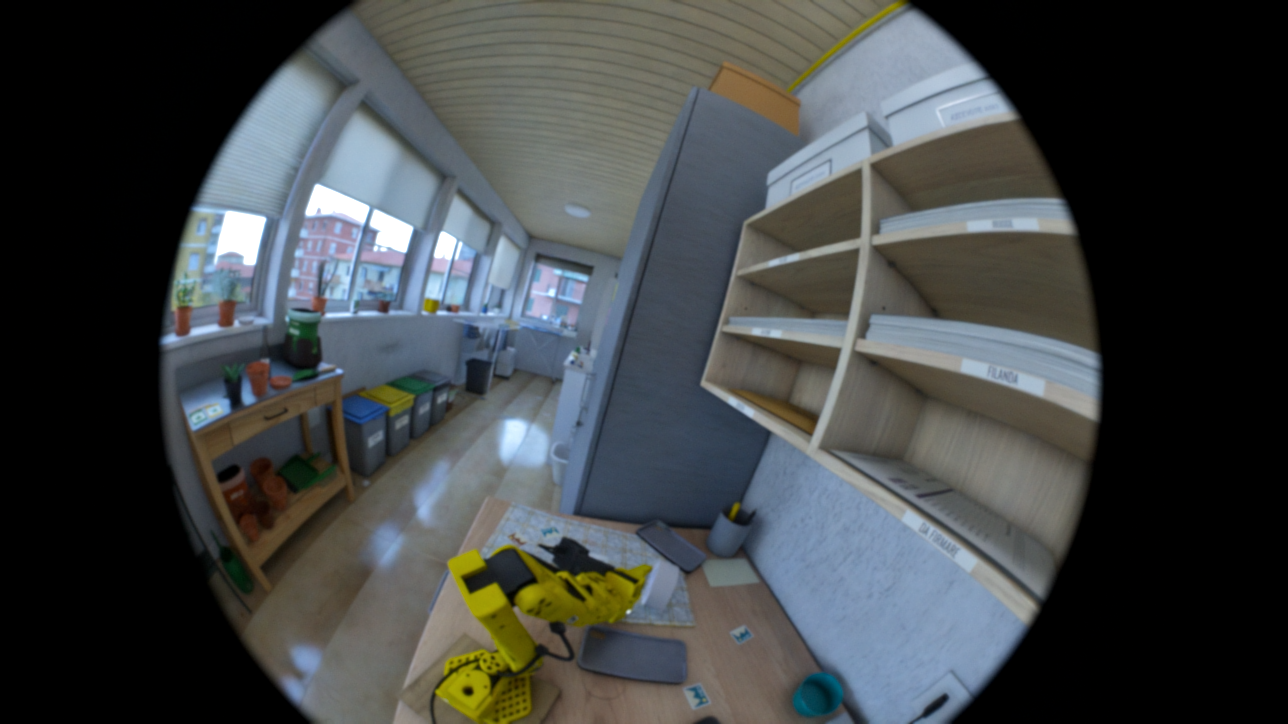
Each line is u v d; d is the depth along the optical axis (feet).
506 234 12.424
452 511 4.445
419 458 5.514
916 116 0.300
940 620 0.325
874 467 0.647
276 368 1.878
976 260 0.315
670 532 1.930
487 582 0.433
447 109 3.449
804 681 0.618
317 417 3.275
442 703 0.346
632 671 0.793
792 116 1.614
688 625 1.110
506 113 3.939
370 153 2.710
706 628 1.105
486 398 10.581
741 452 2.046
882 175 0.585
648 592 1.167
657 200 1.579
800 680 0.678
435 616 0.753
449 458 6.061
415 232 5.950
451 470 5.651
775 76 1.961
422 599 2.412
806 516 1.456
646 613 1.163
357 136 2.094
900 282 0.689
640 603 1.227
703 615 1.202
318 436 3.313
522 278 16.007
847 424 0.765
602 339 3.586
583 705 0.577
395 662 1.262
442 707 0.329
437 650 0.593
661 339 1.775
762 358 1.785
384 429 4.585
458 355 10.480
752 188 1.618
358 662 0.892
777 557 1.548
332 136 1.432
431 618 0.732
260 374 1.237
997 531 0.202
